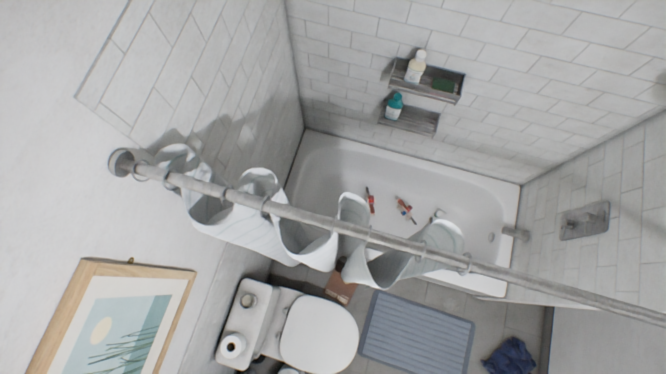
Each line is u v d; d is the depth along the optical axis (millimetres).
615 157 1438
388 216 2522
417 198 2555
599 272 1349
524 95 1399
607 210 1390
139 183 750
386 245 608
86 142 580
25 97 461
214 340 1612
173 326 1082
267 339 2023
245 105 1195
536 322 2429
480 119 1646
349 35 1362
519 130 1639
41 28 456
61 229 579
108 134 623
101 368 782
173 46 723
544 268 1712
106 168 642
